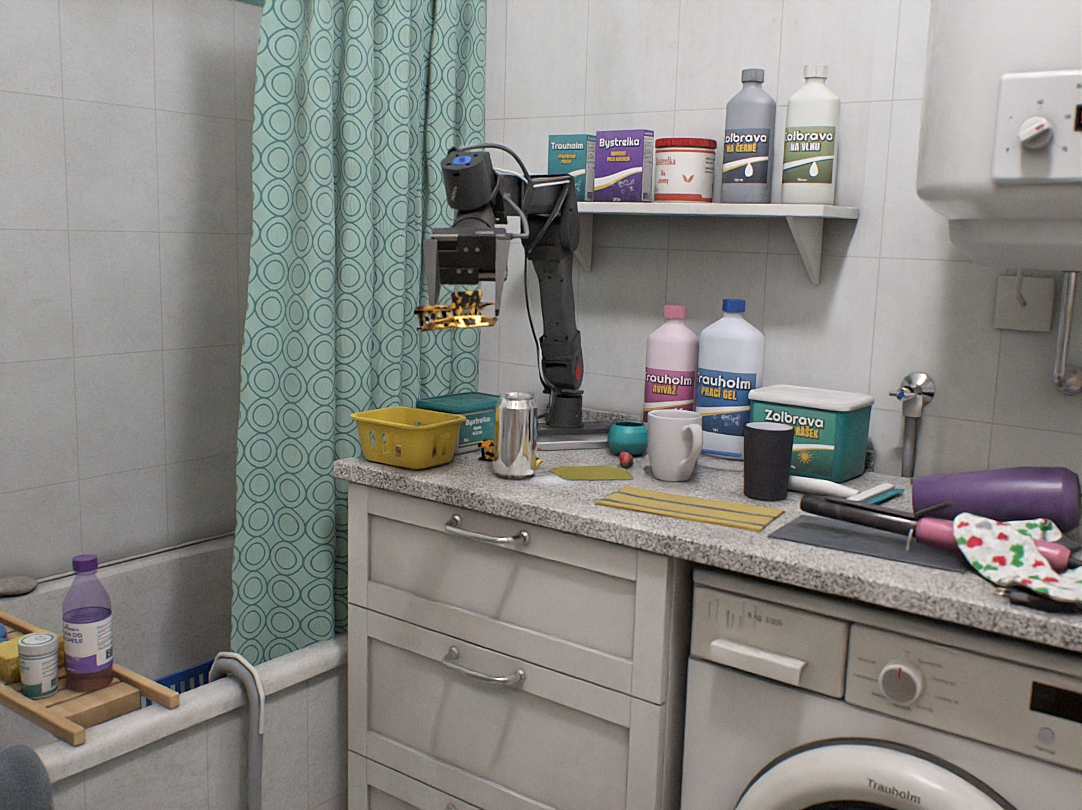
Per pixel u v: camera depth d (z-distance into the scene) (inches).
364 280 71.83
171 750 62.63
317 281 68.22
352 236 70.90
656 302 79.23
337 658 72.03
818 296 71.66
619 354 81.70
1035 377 64.09
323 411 70.00
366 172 70.80
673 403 74.54
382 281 74.31
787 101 71.42
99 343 85.13
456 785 65.19
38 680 61.78
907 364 68.60
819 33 69.60
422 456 65.50
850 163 69.34
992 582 47.49
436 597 64.83
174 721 62.02
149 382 89.17
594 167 78.51
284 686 68.49
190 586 91.71
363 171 70.61
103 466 86.72
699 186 71.62
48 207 80.47
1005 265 51.42
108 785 59.51
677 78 76.12
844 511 53.38
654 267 78.99
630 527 54.81
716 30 73.91
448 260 56.11
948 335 66.86
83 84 81.49
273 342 69.95
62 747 57.41
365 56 69.47
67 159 81.20
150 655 89.12
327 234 68.21
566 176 66.99
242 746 66.91
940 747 48.16
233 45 91.75
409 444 65.15
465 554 62.99
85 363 84.38
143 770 61.24
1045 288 62.73
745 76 69.06
